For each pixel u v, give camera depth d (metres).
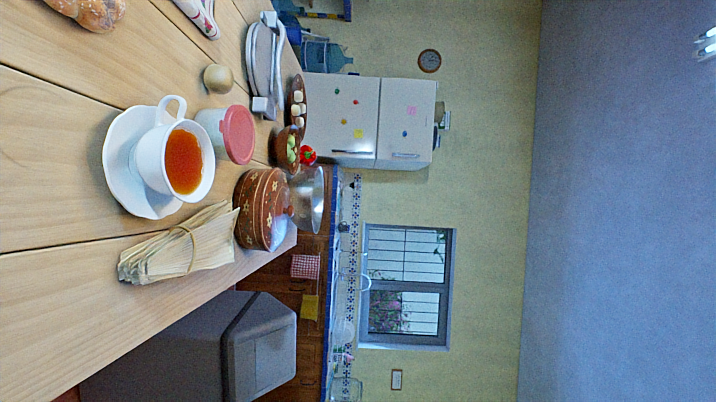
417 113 2.236
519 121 2.952
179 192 0.338
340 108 2.226
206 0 0.443
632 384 1.767
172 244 0.352
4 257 0.213
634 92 1.863
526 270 2.950
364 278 3.076
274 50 0.664
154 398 1.085
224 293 1.345
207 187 0.383
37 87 0.228
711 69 1.450
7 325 0.217
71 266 0.263
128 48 0.311
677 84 1.606
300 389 2.371
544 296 2.643
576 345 2.230
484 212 2.960
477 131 2.947
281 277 2.356
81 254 0.272
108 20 0.259
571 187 2.379
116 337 0.317
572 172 2.377
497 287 2.973
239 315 1.163
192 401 1.088
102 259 0.294
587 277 2.160
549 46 2.779
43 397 0.245
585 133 2.260
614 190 1.970
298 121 1.001
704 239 1.439
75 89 0.258
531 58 2.945
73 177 0.260
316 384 2.372
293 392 2.370
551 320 2.530
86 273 0.278
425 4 2.921
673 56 1.636
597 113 2.153
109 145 0.277
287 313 1.209
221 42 0.503
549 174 2.670
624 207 1.888
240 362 1.071
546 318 2.598
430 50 2.895
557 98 2.618
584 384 2.132
